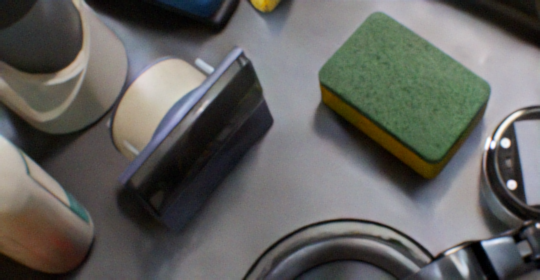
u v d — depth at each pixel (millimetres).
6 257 425
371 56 413
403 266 266
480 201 399
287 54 459
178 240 415
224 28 475
